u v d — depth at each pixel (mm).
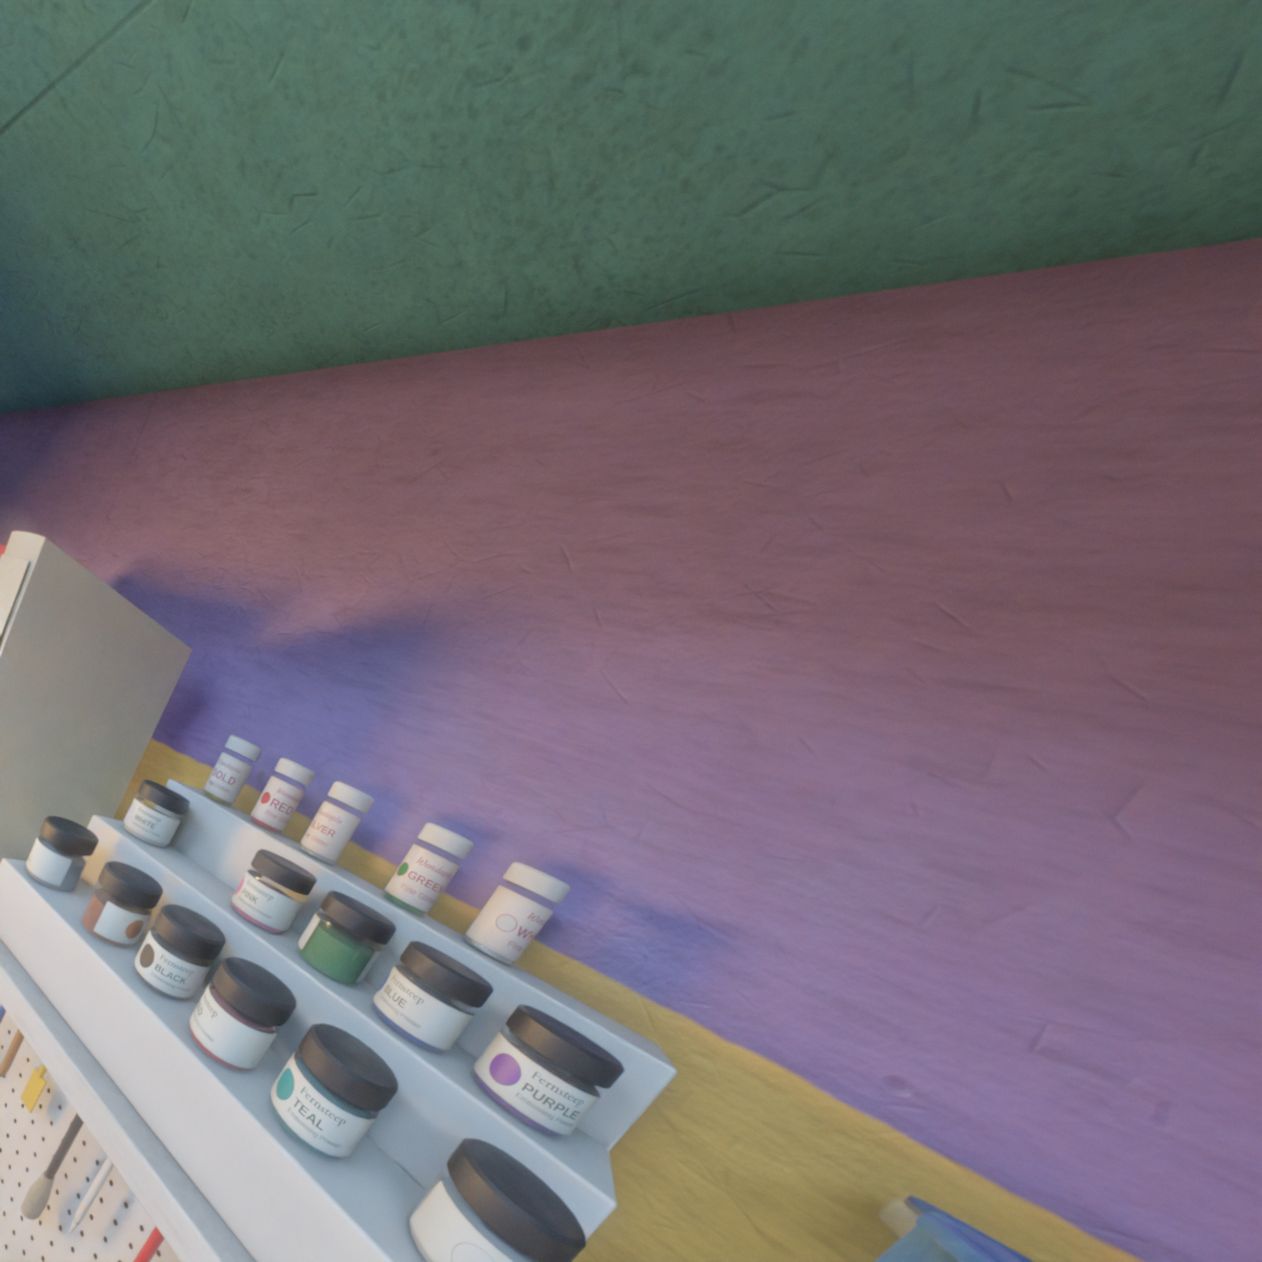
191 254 457
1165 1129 208
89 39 342
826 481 287
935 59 213
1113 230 232
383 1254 189
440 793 396
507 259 350
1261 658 207
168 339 570
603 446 355
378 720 433
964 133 226
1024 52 203
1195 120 200
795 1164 267
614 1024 283
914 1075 247
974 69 211
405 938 316
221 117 349
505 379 400
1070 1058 223
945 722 253
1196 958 208
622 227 307
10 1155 638
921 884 252
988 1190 231
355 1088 212
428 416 436
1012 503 248
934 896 249
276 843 380
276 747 493
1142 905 216
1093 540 233
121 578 671
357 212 365
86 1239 541
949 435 262
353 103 311
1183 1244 203
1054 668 236
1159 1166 208
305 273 425
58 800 494
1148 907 216
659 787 317
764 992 280
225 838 410
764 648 295
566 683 353
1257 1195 196
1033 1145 226
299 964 295
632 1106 244
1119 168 217
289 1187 214
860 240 269
